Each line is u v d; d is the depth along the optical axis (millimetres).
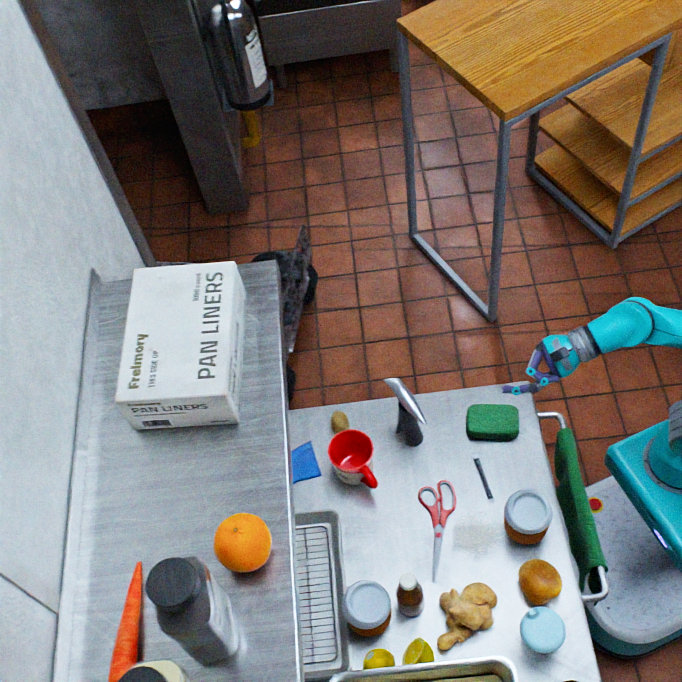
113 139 3796
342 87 3815
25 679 997
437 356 3005
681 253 3127
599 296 3065
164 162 3682
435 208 3373
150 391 1220
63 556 1155
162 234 3459
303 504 1797
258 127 3735
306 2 3468
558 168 3329
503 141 2319
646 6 2400
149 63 3516
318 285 3232
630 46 2325
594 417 2812
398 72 3827
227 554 1104
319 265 3283
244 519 1121
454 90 3724
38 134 1268
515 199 3353
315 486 1816
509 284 3137
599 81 2981
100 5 3277
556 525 1712
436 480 1793
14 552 1012
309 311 3171
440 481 1778
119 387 1230
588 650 1579
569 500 1832
